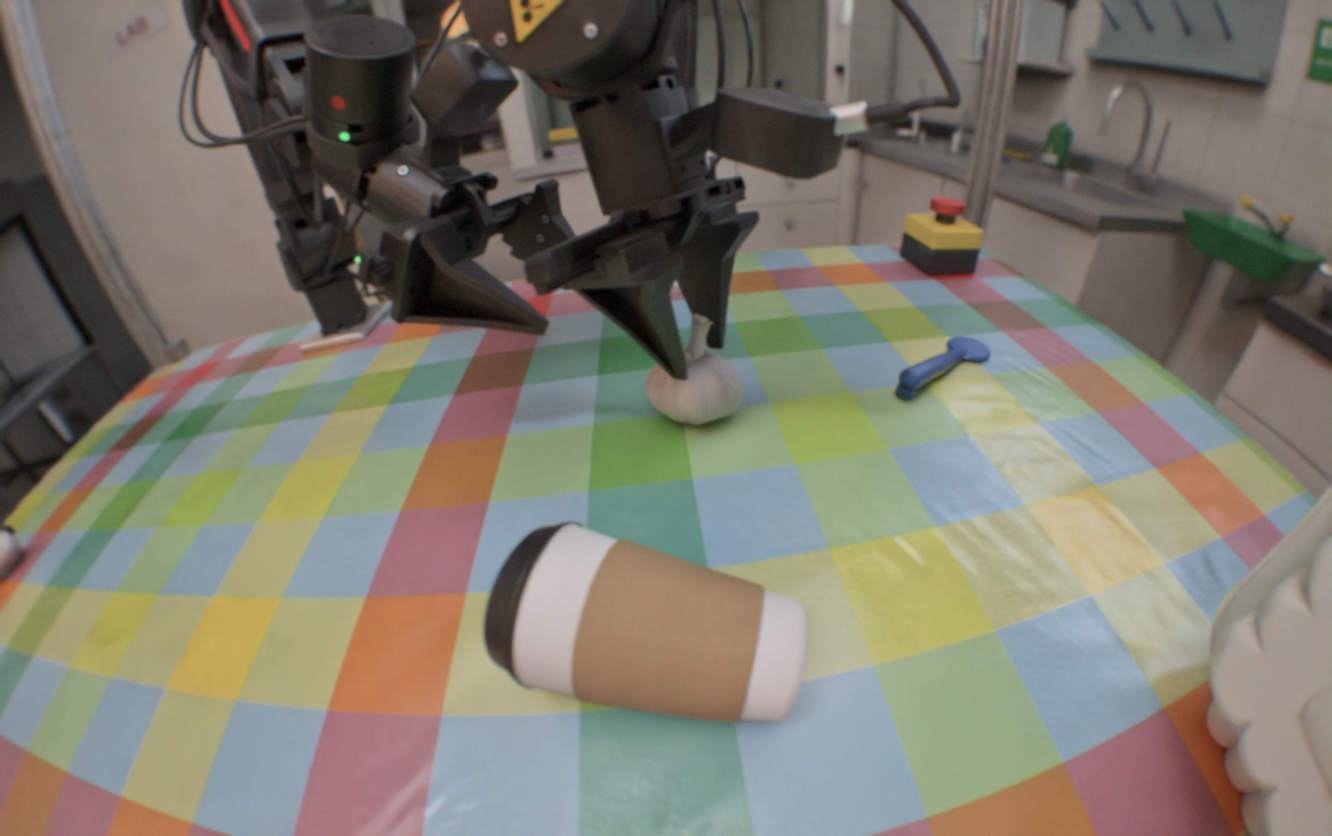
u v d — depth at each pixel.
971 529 0.215
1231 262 0.595
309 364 0.420
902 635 0.177
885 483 0.246
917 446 0.267
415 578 0.213
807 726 0.152
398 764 0.141
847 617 0.186
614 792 0.137
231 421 0.346
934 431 0.276
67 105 0.567
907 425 0.283
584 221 1.554
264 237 0.990
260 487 0.271
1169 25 0.704
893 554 0.209
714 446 0.280
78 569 0.201
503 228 0.292
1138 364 0.320
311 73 0.177
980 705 0.148
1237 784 0.089
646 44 0.153
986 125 0.449
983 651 0.165
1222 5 0.550
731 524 0.233
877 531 0.221
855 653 0.173
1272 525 0.177
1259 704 0.069
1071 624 0.166
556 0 0.113
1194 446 0.238
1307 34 0.396
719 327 0.276
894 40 1.872
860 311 0.412
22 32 0.172
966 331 0.375
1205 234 0.628
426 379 0.370
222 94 0.748
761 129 0.152
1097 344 0.349
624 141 0.187
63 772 0.097
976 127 0.467
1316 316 0.370
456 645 0.184
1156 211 0.782
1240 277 0.628
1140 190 0.958
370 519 0.246
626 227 0.210
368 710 0.158
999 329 0.376
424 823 0.125
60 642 0.153
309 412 0.345
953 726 0.144
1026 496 0.227
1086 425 0.267
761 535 0.226
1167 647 0.145
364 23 0.188
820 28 1.267
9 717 0.103
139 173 0.761
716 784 0.138
